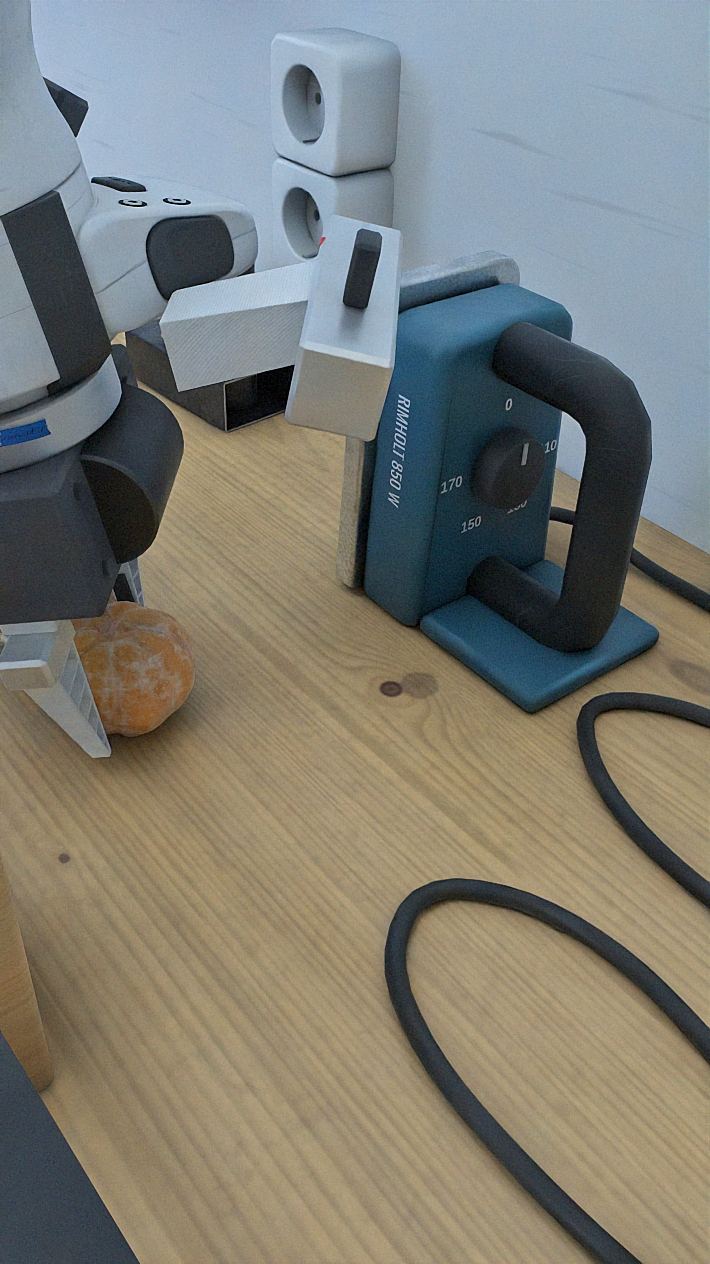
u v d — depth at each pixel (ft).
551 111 1.726
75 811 1.288
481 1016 1.093
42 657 1.124
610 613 1.440
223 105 2.413
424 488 1.457
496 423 1.464
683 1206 0.953
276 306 1.014
